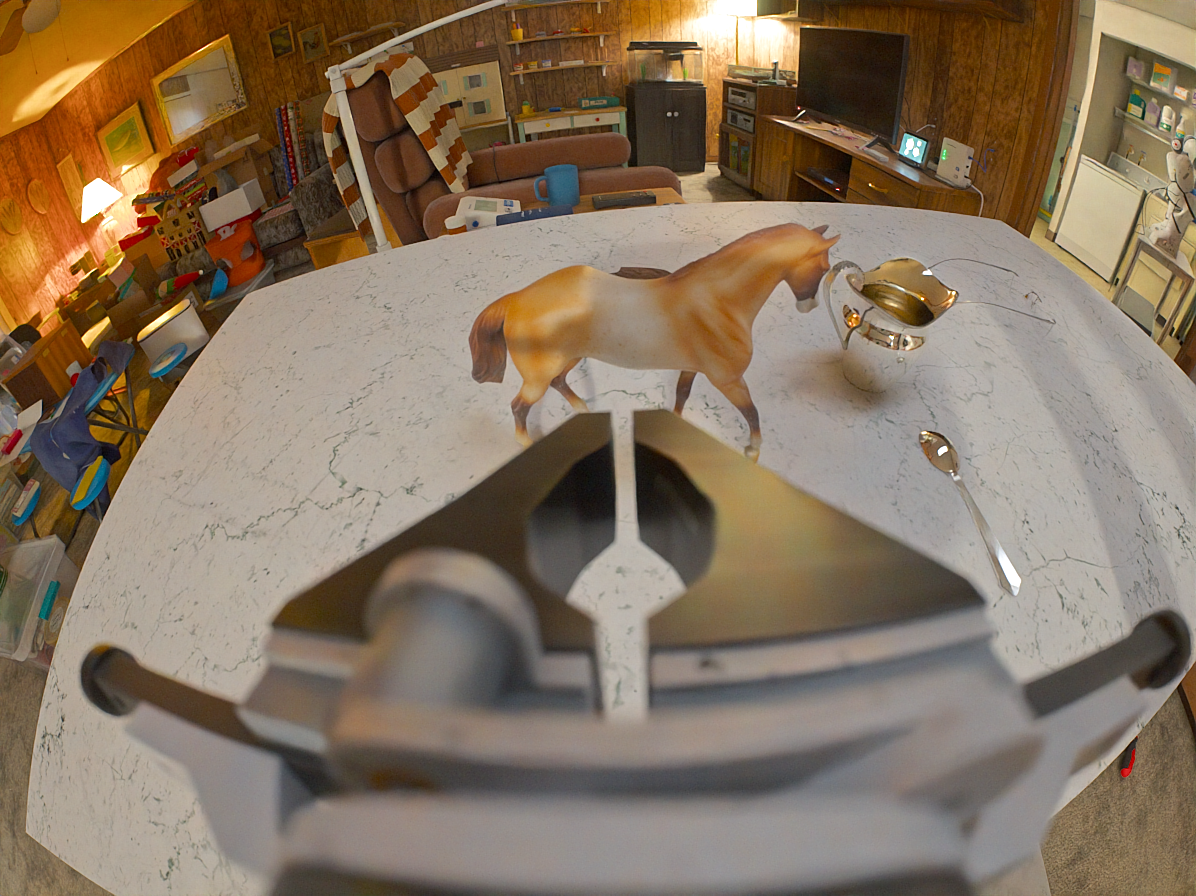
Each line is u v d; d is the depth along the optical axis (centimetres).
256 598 25.2
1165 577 18.3
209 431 37.7
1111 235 202.8
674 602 5.0
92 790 13.5
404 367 40.8
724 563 5.6
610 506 10.2
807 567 5.3
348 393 39.1
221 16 173.4
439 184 123.9
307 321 50.4
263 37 201.9
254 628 23.7
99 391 101.5
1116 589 19.3
